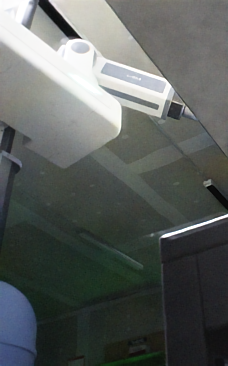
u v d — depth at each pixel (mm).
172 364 262
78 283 5654
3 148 1104
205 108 957
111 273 5535
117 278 5674
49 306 6163
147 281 5866
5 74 1002
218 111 970
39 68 1006
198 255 301
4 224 1027
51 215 4331
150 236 4915
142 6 743
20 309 1788
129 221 4610
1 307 1718
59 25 2636
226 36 817
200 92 918
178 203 4467
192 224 4833
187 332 270
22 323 1760
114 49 2910
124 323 5908
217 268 290
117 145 3658
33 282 5478
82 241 4810
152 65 3063
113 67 1291
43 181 3891
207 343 263
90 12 2666
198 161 3977
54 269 5259
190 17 774
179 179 4150
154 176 4060
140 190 4201
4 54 959
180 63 851
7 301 1758
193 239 307
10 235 4527
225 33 811
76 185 4004
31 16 1314
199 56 845
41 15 2624
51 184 3941
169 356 265
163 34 794
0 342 1627
